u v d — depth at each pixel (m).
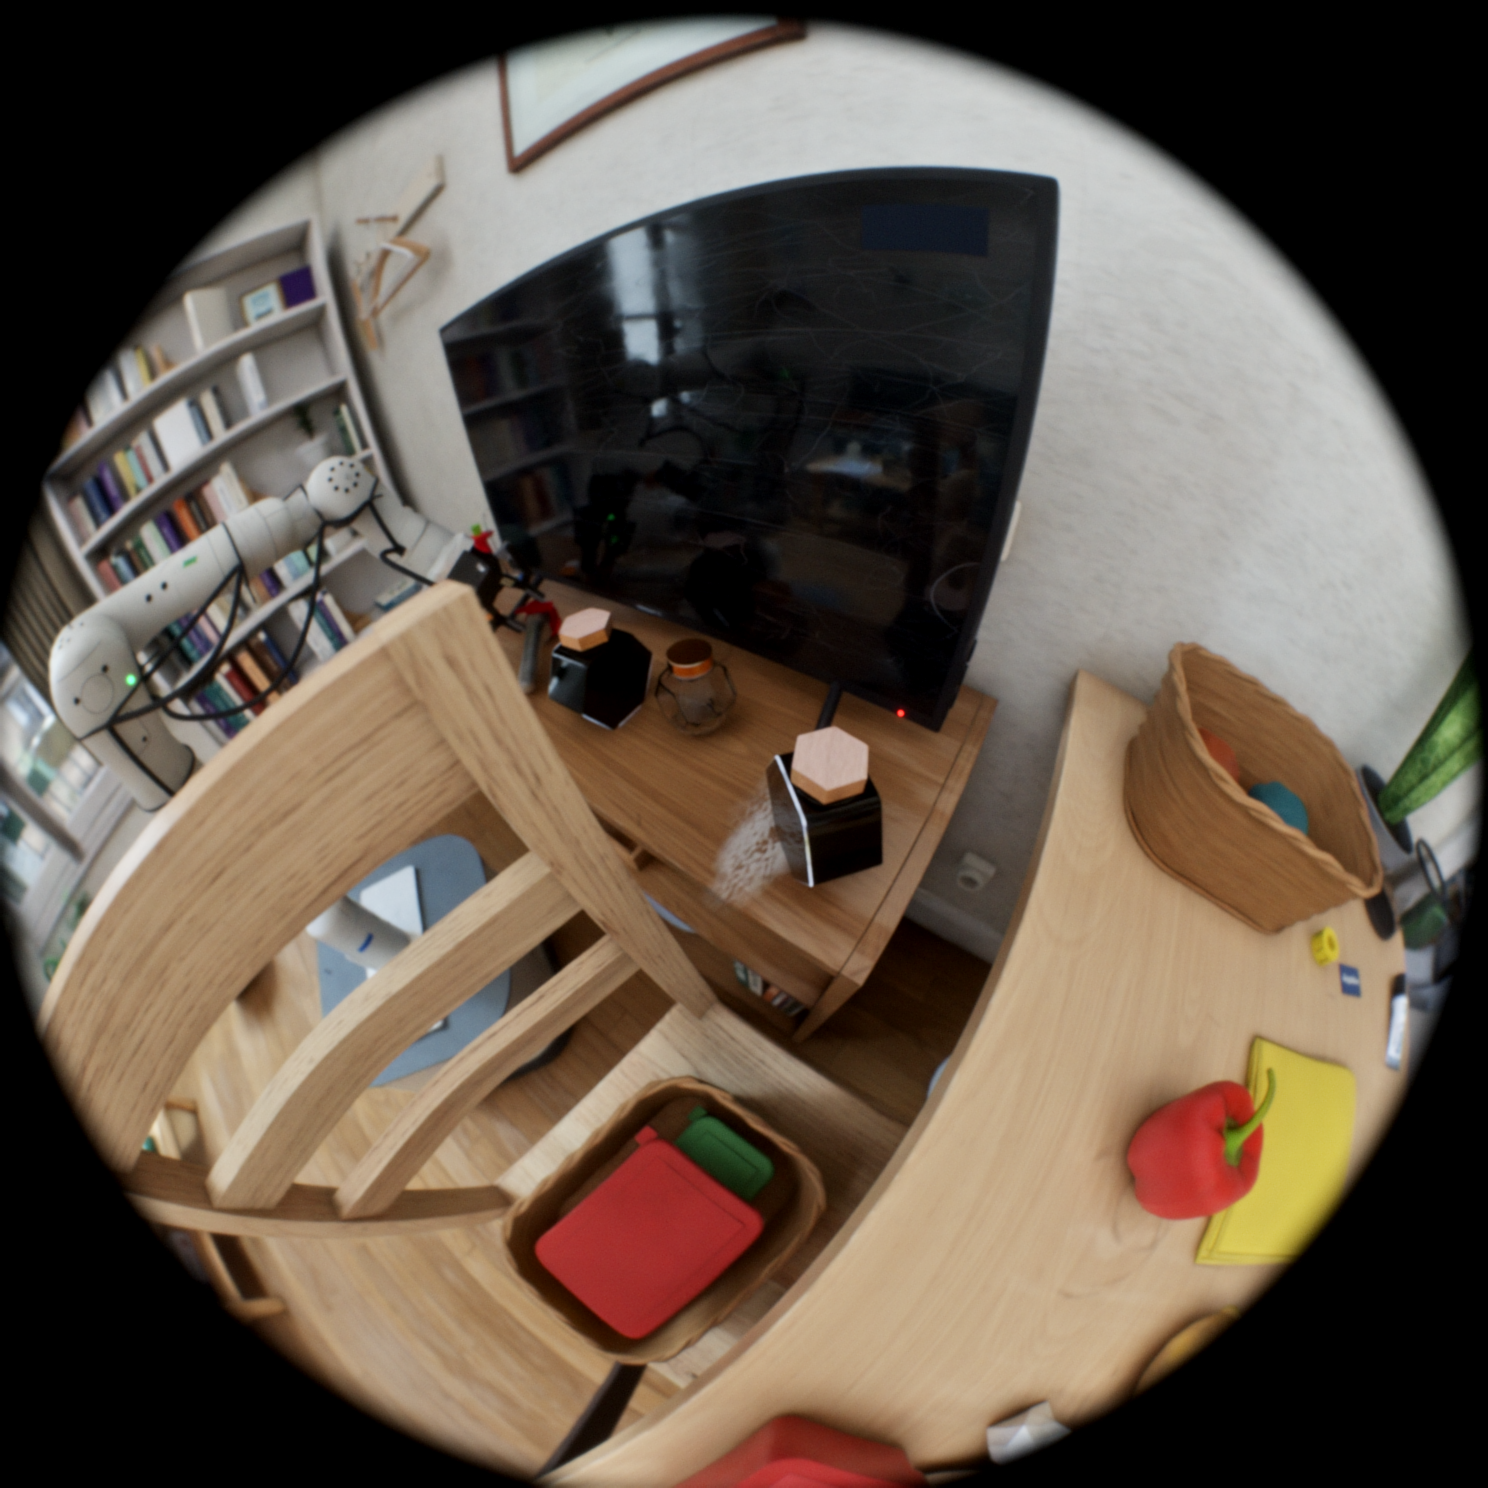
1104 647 0.370
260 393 0.528
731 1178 0.310
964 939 0.882
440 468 0.942
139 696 0.159
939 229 0.117
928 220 0.115
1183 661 0.273
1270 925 0.187
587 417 0.363
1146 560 0.286
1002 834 0.642
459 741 0.144
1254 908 0.193
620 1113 0.330
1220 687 0.262
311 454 0.789
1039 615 0.402
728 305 0.217
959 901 0.831
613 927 0.264
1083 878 0.258
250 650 0.927
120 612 0.137
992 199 0.087
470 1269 0.457
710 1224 0.239
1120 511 0.276
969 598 0.283
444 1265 0.449
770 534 0.353
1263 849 0.168
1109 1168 0.135
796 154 0.167
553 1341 0.367
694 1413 0.069
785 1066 0.431
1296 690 0.221
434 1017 0.195
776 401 0.261
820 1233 0.303
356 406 0.794
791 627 0.412
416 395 0.763
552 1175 0.286
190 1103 0.472
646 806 0.419
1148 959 0.211
